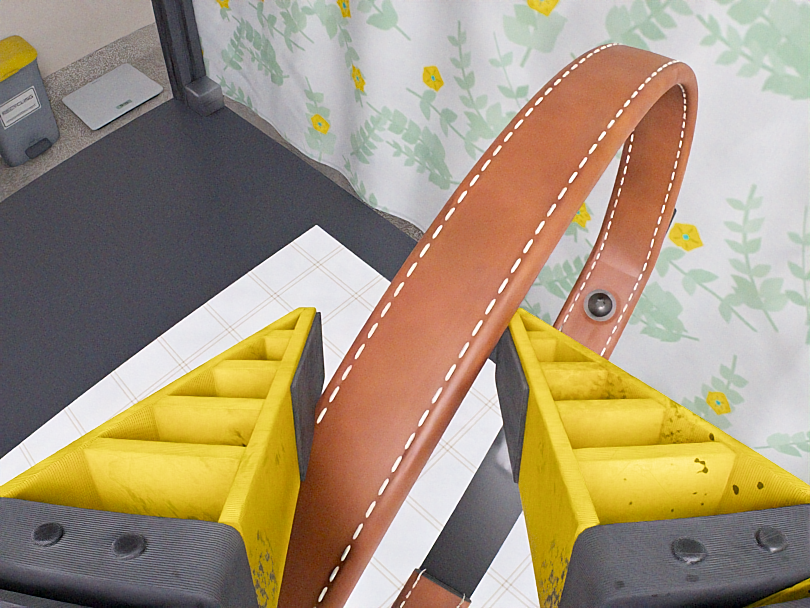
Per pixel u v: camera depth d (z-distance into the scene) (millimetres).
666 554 70
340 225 703
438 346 130
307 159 1907
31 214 707
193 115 822
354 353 136
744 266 420
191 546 72
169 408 103
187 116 820
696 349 502
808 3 277
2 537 69
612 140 146
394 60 555
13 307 622
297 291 646
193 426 104
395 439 126
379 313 137
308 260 671
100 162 764
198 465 90
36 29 1895
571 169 142
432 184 636
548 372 116
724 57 334
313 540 125
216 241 685
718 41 330
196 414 103
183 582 66
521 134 151
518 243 135
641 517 94
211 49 795
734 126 359
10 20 1795
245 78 792
